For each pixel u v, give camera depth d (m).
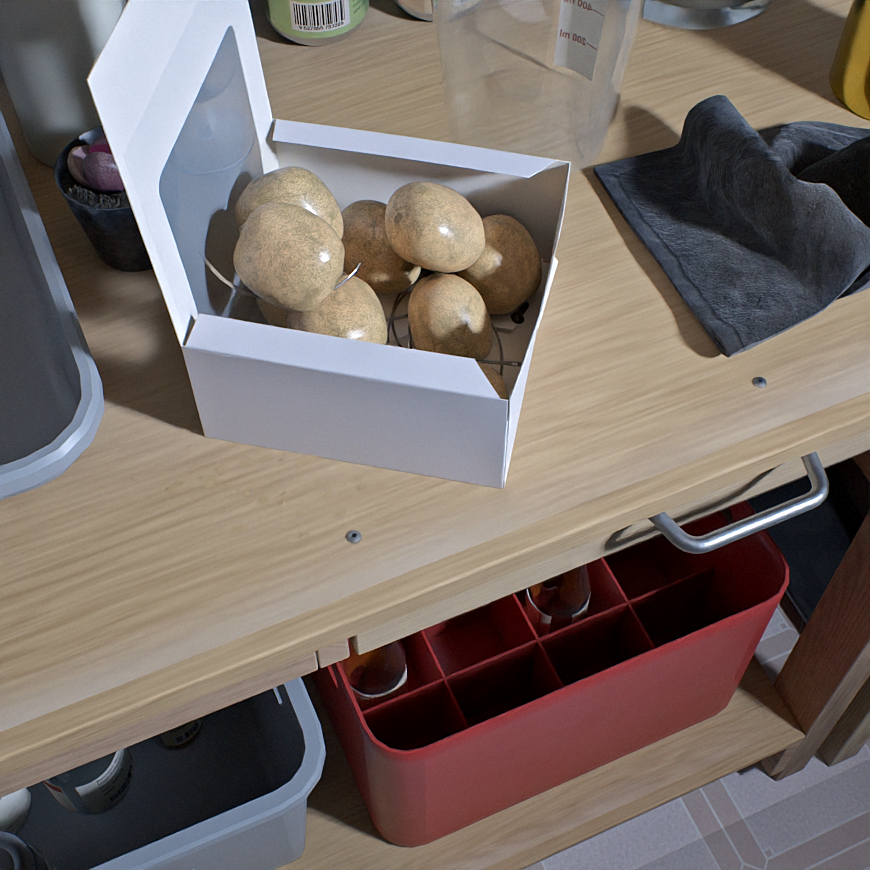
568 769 1.238
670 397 0.656
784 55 0.803
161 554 0.604
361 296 0.619
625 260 0.707
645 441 0.640
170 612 0.587
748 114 0.773
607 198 0.734
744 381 0.661
